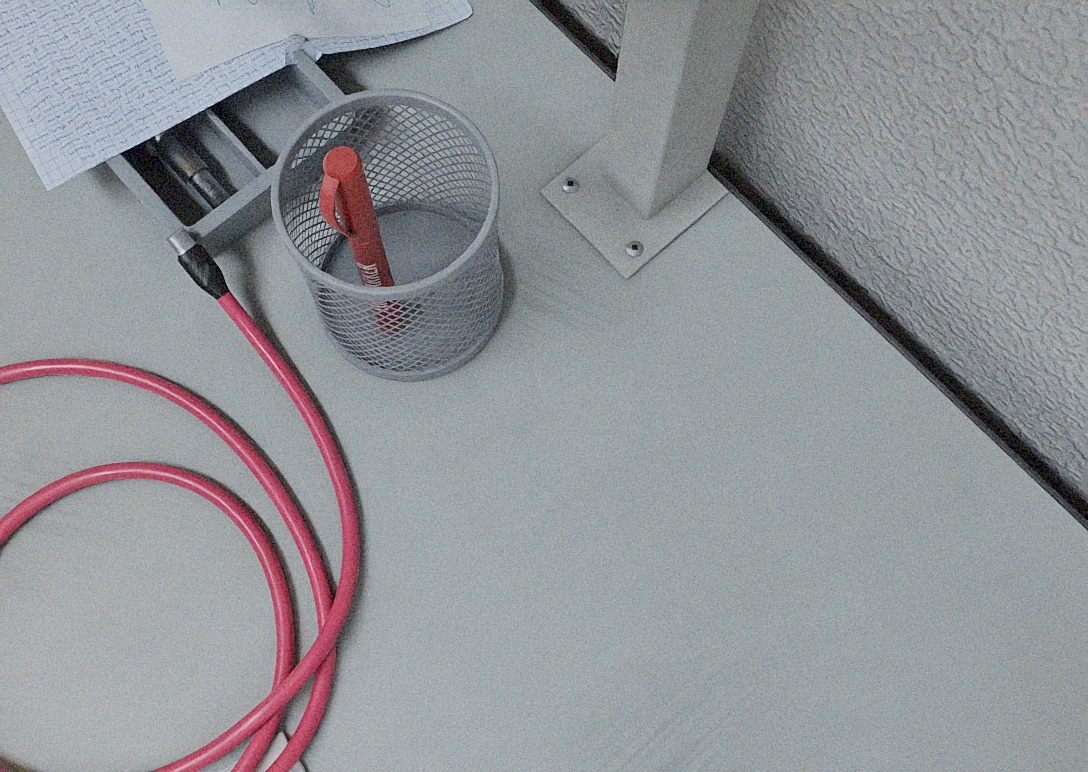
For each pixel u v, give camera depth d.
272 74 0.528
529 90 0.531
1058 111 0.377
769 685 0.450
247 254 0.505
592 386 0.487
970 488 0.475
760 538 0.468
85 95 0.494
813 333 0.496
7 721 0.444
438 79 0.533
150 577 0.461
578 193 0.512
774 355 0.492
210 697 0.447
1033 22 0.360
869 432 0.482
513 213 0.512
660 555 0.465
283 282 0.501
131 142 0.487
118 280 0.501
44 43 0.502
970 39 0.386
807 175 0.524
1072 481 0.522
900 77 0.428
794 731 0.445
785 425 0.483
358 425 0.481
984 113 0.405
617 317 0.497
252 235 0.508
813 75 0.469
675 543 0.467
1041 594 0.462
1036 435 0.519
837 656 0.454
